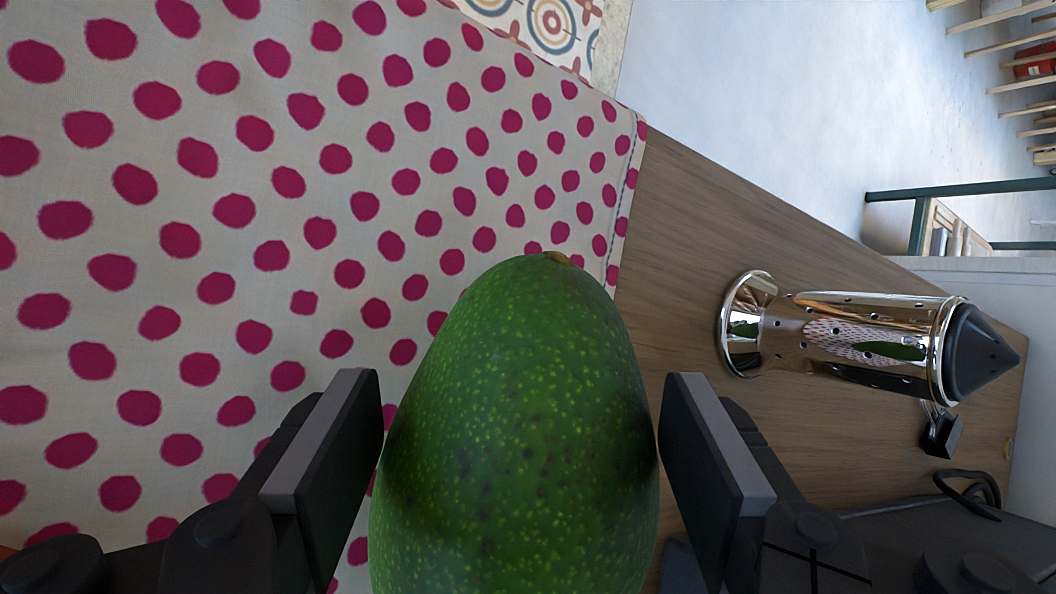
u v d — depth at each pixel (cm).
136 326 10.5
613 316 11.4
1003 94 343.7
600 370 10.2
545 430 9.3
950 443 36.9
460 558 8.7
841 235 28.5
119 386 10.4
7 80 9.2
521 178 15.7
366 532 13.7
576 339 10.3
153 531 10.9
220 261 11.3
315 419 8.7
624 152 18.0
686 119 157.7
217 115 11.0
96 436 10.2
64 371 9.9
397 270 13.6
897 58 243.0
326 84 12.3
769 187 187.2
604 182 17.7
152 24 10.3
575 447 9.3
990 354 15.9
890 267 32.7
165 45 10.4
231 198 11.3
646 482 10.2
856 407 31.2
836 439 29.9
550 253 12.0
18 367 9.5
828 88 207.1
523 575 8.6
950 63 283.2
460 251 14.7
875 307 18.1
